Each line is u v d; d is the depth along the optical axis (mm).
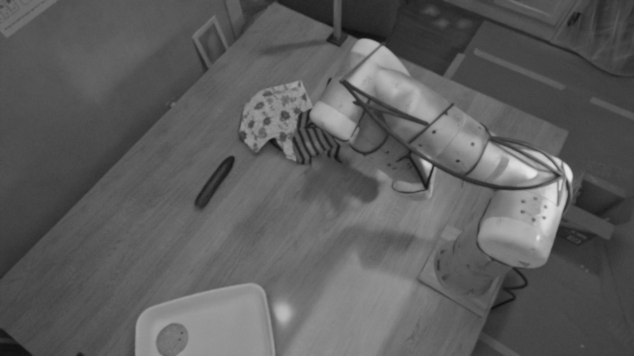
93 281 1112
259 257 1130
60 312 1077
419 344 1018
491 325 1873
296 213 1187
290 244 1144
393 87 720
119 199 1223
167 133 1327
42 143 1529
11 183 1503
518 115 1323
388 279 1092
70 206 1796
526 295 1930
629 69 2418
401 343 1020
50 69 1417
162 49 1805
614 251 2015
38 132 1494
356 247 1135
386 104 698
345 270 1107
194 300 1037
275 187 1227
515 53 2614
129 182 1248
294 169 1254
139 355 970
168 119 1353
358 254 1126
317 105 739
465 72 2557
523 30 2698
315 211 1188
